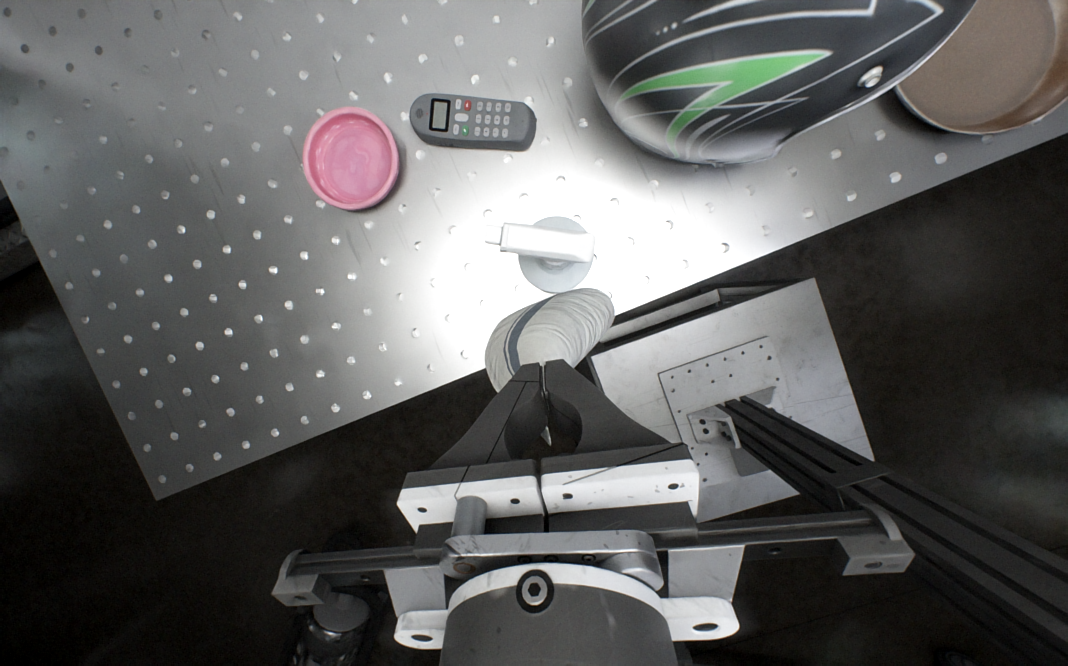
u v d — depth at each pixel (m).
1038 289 1.102
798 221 0.459
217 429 0.558
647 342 0.756
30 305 1.414
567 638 0.073
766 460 0.602
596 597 0.080
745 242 0.467
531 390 0.159
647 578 0.088
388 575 0.114
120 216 0.540
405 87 0.487
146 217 0.537
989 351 1.129
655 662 0.075
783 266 1.160
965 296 1.121
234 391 0.550
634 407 0.770
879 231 1.126
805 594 1.248
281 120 0.506
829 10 0.232
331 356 0.531
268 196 0.517
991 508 1.170
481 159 0.486
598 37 0.320
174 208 0.531
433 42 0.478
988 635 0.293
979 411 1.147
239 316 0.538
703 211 0.468
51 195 0.547
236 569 1.439
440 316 0.511
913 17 0.237
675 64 0.282
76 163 0.539
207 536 1.437
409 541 1.362
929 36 0.254
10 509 1.509
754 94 0.278
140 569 1.479
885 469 0.422
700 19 0.255
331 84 0.495
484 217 0.493
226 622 1.465
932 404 1.157
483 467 0.116
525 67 0.471
